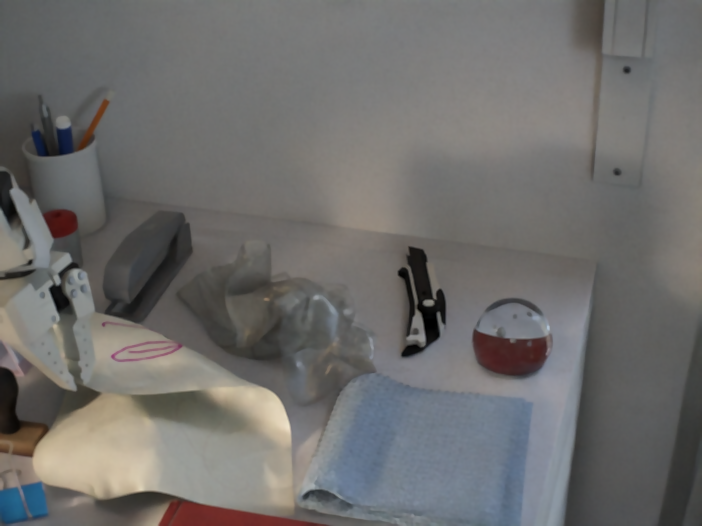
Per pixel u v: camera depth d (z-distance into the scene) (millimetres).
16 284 702
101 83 1145
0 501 755
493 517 732
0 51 1167
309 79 1062
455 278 1037
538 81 984
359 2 1002
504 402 847
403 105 1043
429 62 1011
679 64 931
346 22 1017
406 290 1020
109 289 966
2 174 689
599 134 983
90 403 836
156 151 1167
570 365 904
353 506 751
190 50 1088
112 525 751
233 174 1149
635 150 979
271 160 1124
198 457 783
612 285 1067
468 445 802
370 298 1010
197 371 821
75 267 738
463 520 730
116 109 1156
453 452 796
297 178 1125
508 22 965
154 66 1112
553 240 1064
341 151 1092
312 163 1110
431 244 1097
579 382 1036
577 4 935
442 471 778
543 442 817
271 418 834
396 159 1076
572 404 969
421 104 1036
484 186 1059
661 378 1103
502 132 1023
